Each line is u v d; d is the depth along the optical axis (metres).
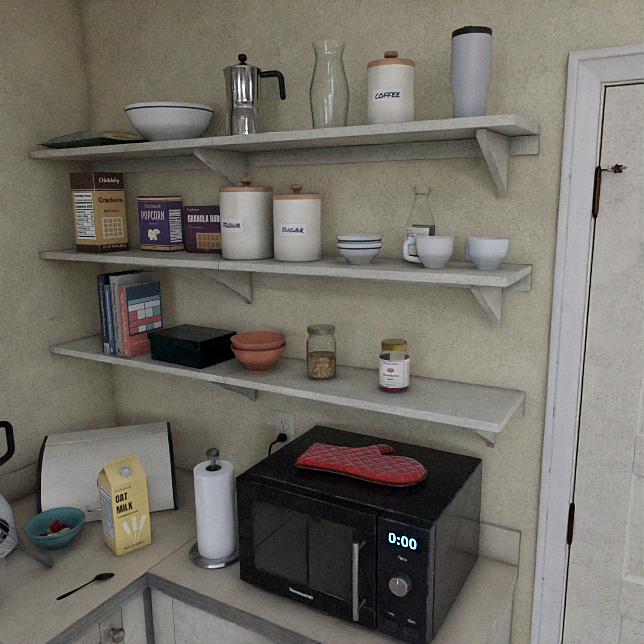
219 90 1.705
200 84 1.735
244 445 1.904
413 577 1.187
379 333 1.590
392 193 1.501
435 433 1.562
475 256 1.261
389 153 1.465
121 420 2.184
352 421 1.684
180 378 1.993
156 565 1.519
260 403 1.840
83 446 1.815
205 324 1.894
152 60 1.807
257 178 1.695
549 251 1.340
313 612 1.340
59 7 1.853
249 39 1.626
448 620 1.309
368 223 1.548
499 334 1.430
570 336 1.337
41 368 1.913
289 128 1.614
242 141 1.407
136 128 1.603
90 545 1.611
